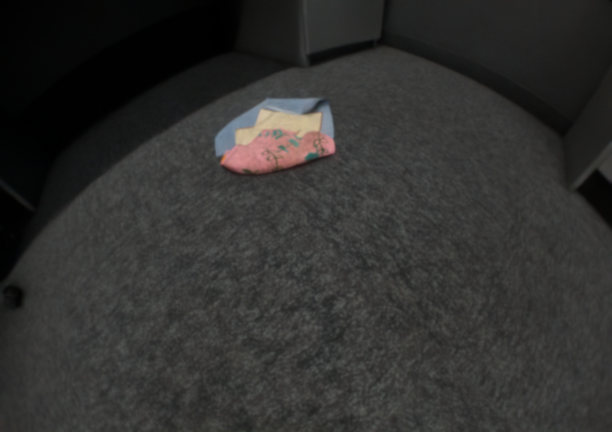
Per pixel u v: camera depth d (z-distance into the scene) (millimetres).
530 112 524
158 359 228
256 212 349
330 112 493
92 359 216
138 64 752
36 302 261
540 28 317
